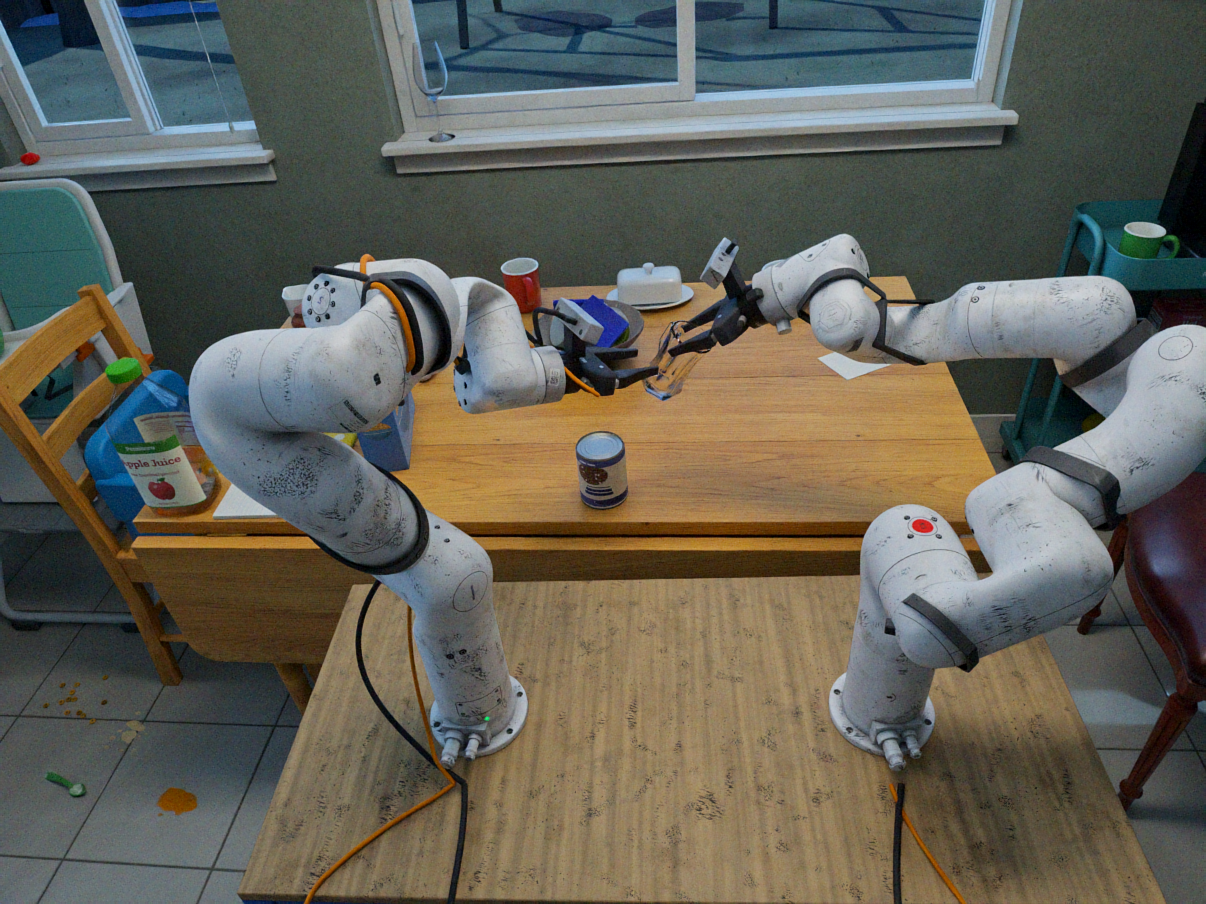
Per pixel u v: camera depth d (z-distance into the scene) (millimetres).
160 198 2283
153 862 1671
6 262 2088
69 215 2017
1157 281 1768
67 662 2112
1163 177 2022
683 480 1331
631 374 1110
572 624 1168
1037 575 717
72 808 1781
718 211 2176
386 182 2202
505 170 2155
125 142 2264
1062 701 1008
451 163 2143
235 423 668
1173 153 1985
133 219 2330
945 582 764
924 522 828
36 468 1596
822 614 1146
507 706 1021
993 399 2463
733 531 1258
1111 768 1669
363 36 1977
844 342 971
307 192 2237
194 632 1484
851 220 2160
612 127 2077
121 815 1759
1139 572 1480
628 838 918
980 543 802
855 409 1445
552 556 1282
